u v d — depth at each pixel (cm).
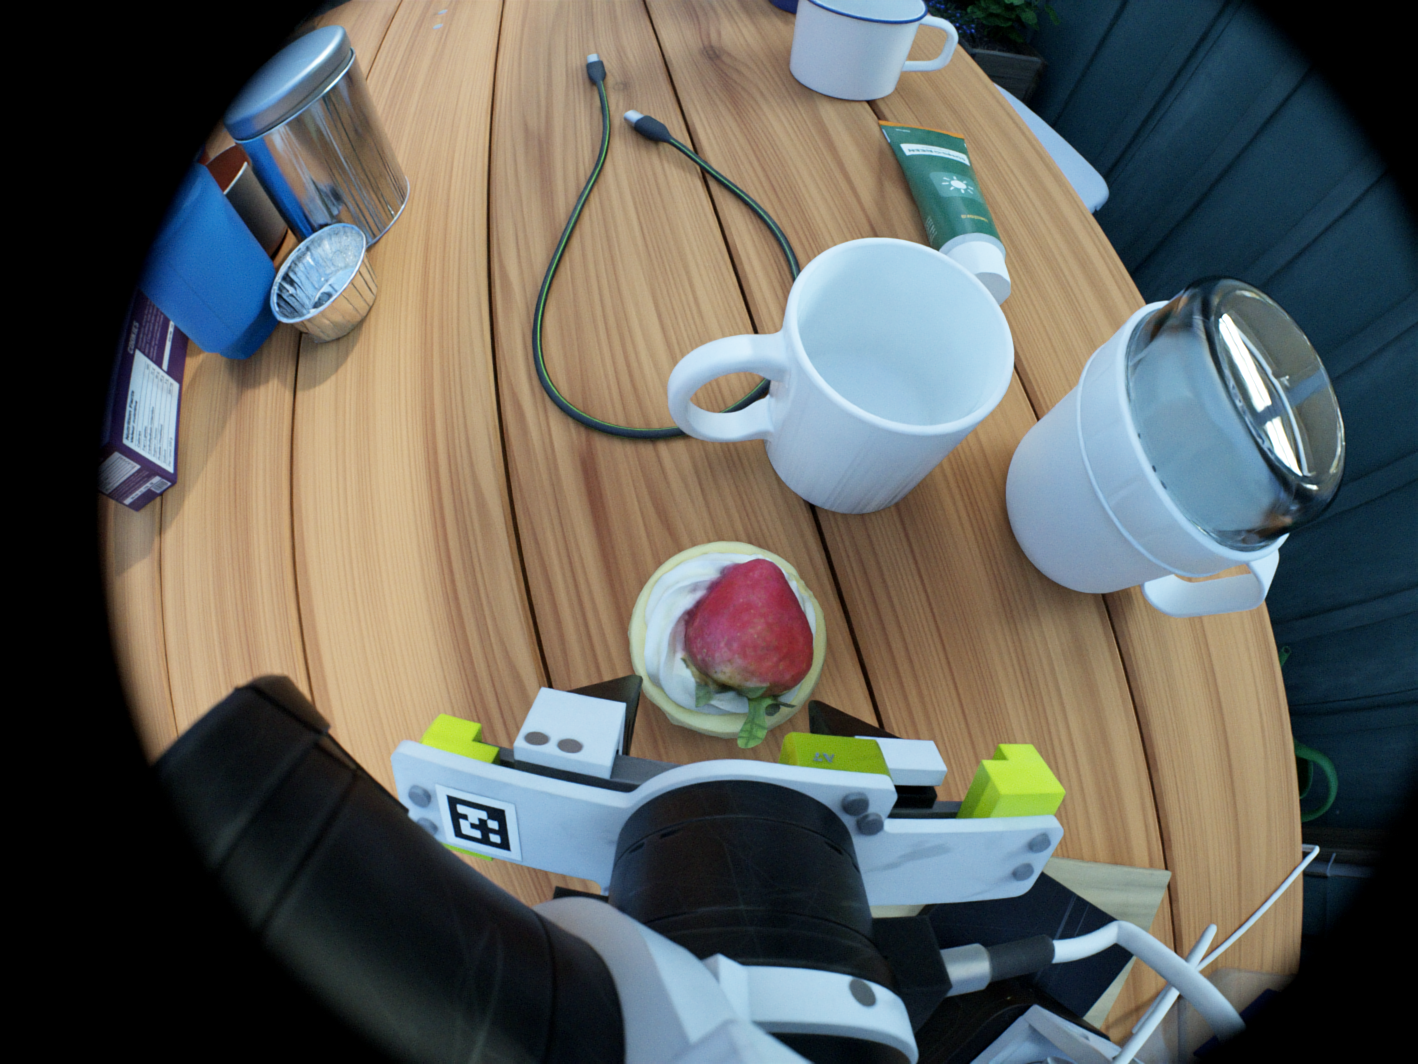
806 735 13.9
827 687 26.3
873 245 21.8
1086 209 37.6
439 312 28.9
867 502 26.9
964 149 36.8
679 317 30.4
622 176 32.9
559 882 22.2
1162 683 28.3
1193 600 26.3
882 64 34.1
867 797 12.2
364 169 25.0
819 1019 6.3
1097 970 21.4
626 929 5.4
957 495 29.6
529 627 25.5
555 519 26.8
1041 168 38.2
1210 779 27.0
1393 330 65.7
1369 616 82.8
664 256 31.4
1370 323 72.0
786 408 23.2
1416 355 62.7
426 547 25.6
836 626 27.1
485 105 34.0
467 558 25.7
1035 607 28.6
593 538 26.8
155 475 21.6
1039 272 34.8
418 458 26.6
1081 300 34.6
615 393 28.9
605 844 12.1
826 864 10.2
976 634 27.8
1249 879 25.4
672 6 39.9
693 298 30.9
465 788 11.5
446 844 12.5
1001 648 27.8
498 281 29.9
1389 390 71.6
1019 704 27.1
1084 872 23.8
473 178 31.9
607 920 5.7
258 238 26.0
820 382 19.7
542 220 31.3
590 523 27.0
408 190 30.9
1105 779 26.5
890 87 37.3
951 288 22.8
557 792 11.7
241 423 25.5
